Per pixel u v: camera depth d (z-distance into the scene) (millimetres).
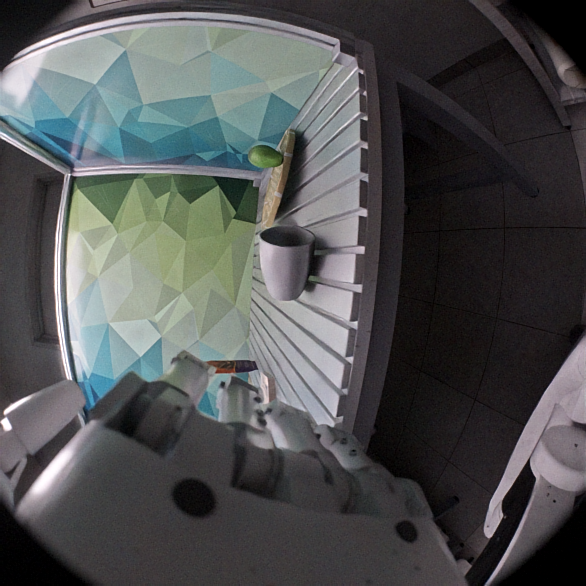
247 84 377
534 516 89
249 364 803
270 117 510
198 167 836
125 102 369
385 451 1157
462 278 838
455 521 568
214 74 336
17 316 765
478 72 559
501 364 629
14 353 759
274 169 641
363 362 284
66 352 731
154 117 463
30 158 675
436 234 974
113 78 274
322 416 316
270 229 374
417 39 539
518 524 97
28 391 800
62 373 895
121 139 542
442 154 887
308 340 383
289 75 348
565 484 95
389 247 288
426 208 1025
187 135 587
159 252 859
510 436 514
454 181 641
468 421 713
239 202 932
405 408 1080
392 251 290
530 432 288
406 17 439
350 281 271
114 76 270
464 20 336
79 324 770
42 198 811
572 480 88
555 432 187
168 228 859
